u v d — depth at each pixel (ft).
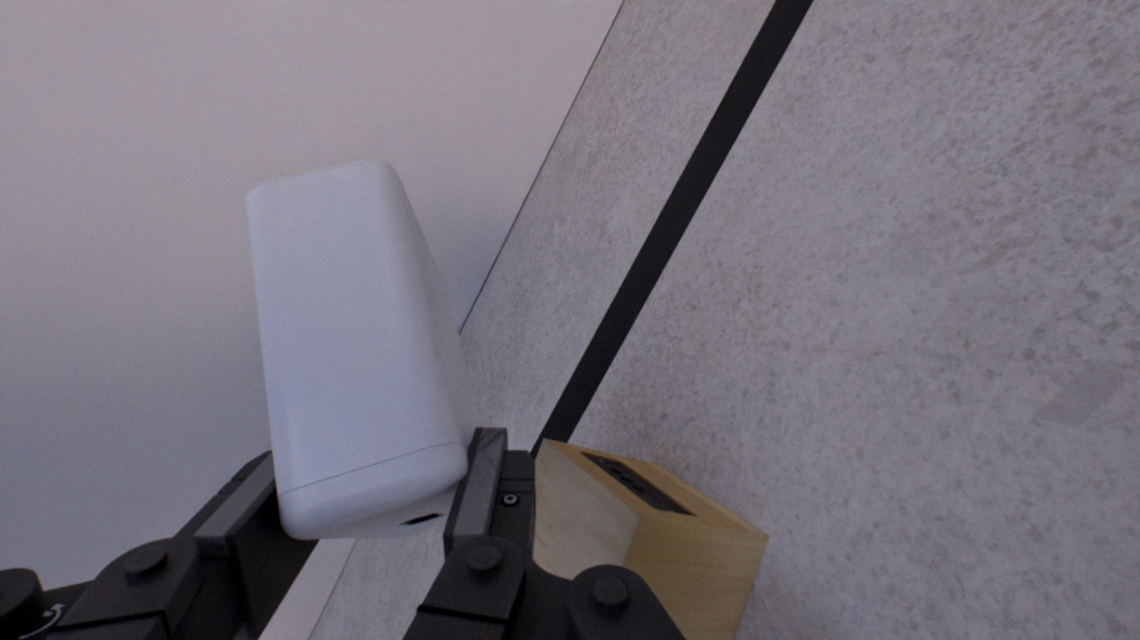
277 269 0.356
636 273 0.984
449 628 0.220
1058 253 0.476
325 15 1.186
